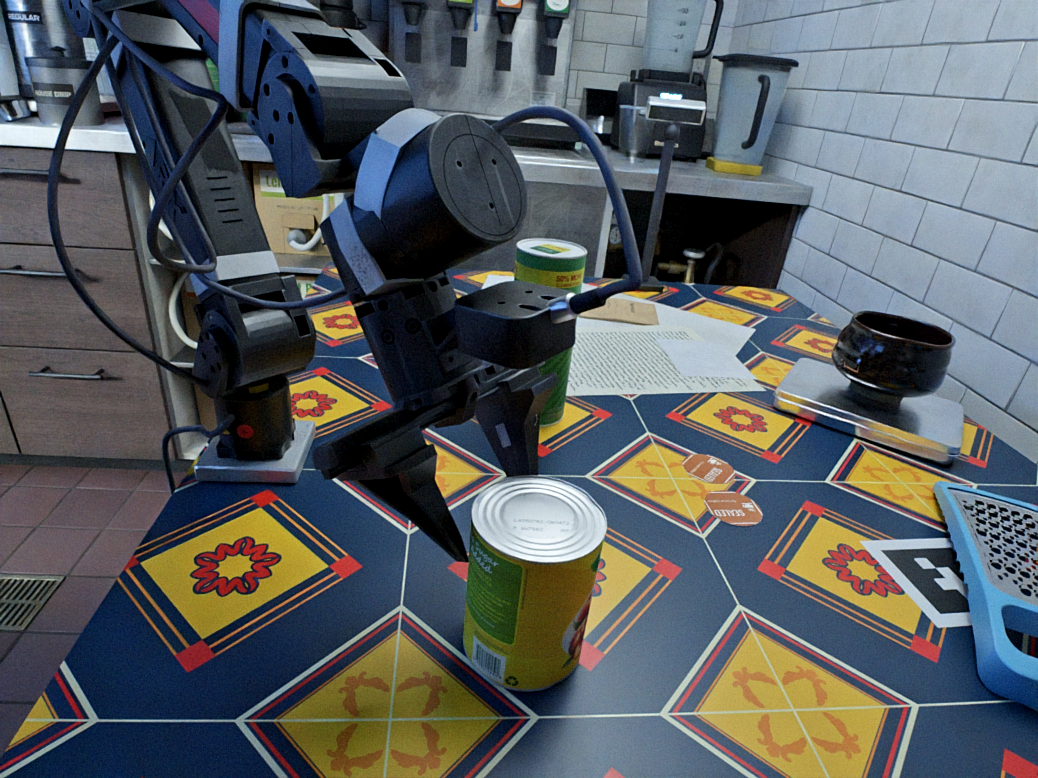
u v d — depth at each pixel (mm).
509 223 290
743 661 388
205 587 405
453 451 577
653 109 964
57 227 379
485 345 281
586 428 636
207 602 394
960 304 933
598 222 1388
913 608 442
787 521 523
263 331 451
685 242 2065
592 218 1383
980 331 894
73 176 1257
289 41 300
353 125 310
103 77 1571
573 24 1630
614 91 1841
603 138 1794
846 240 1225
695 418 676
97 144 1219
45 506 1530
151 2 424
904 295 1057
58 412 1512
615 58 1821
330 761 310
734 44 1786
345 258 317
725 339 903
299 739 319
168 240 1473
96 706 324
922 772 329
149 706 327
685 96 1531
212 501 483
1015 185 842
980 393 889
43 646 1175
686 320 963
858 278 1182
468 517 493
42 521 1484
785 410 704
